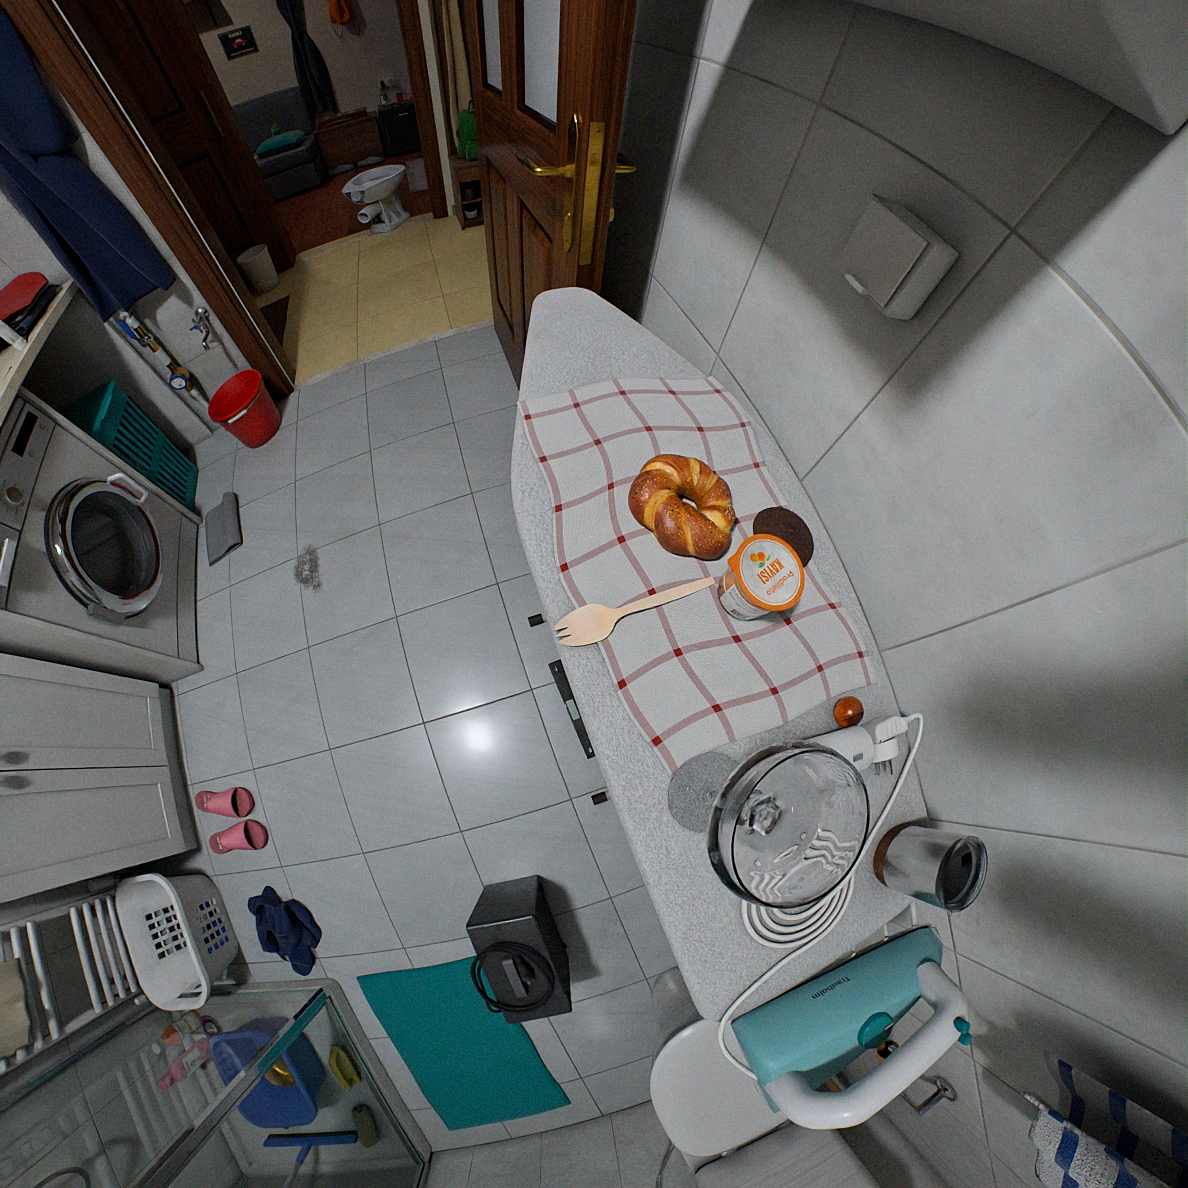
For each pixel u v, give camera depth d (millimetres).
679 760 355
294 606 1209
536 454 433
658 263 612
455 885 1013
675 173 441
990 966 278
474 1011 870
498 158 690
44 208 345
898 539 389
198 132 853
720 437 461
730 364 568
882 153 193
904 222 192
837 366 381
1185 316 80
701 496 411
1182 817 117
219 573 1214
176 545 1093
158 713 936
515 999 685
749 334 496
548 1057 838
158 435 1046
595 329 505
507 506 1364
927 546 350
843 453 429
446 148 1548
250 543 1258
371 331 1602
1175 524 118
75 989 440
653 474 396
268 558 1248
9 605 428
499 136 618
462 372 1533
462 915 984
